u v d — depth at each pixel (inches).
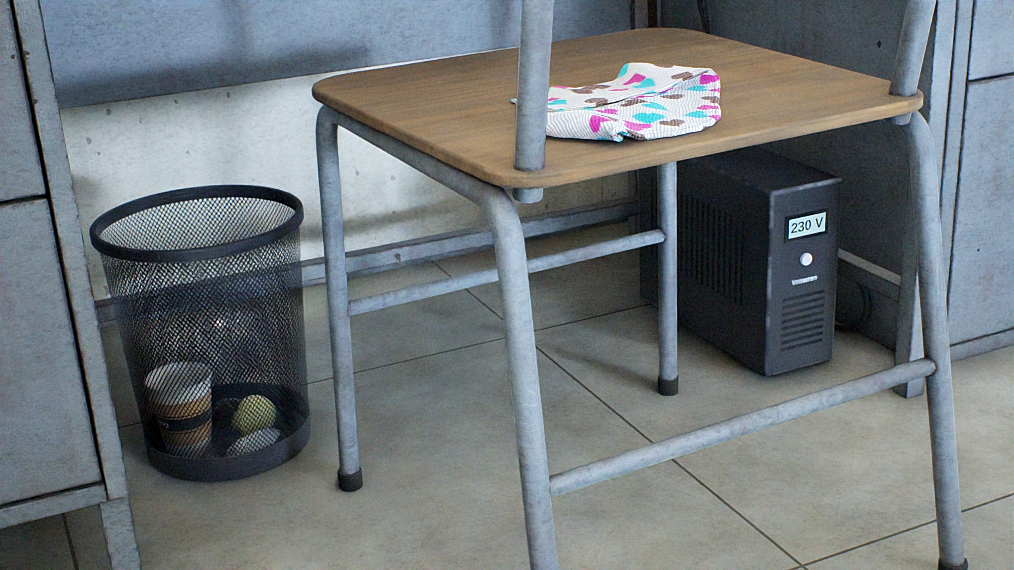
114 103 65.04
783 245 55.99
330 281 47.79
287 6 63.44
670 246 54.88
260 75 63.99
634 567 45.40
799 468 51.27
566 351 62.86
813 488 49.80
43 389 39.34
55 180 37.45
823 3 60.63
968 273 58.13
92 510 50.86
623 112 37.68
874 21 57.60
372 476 52.31
